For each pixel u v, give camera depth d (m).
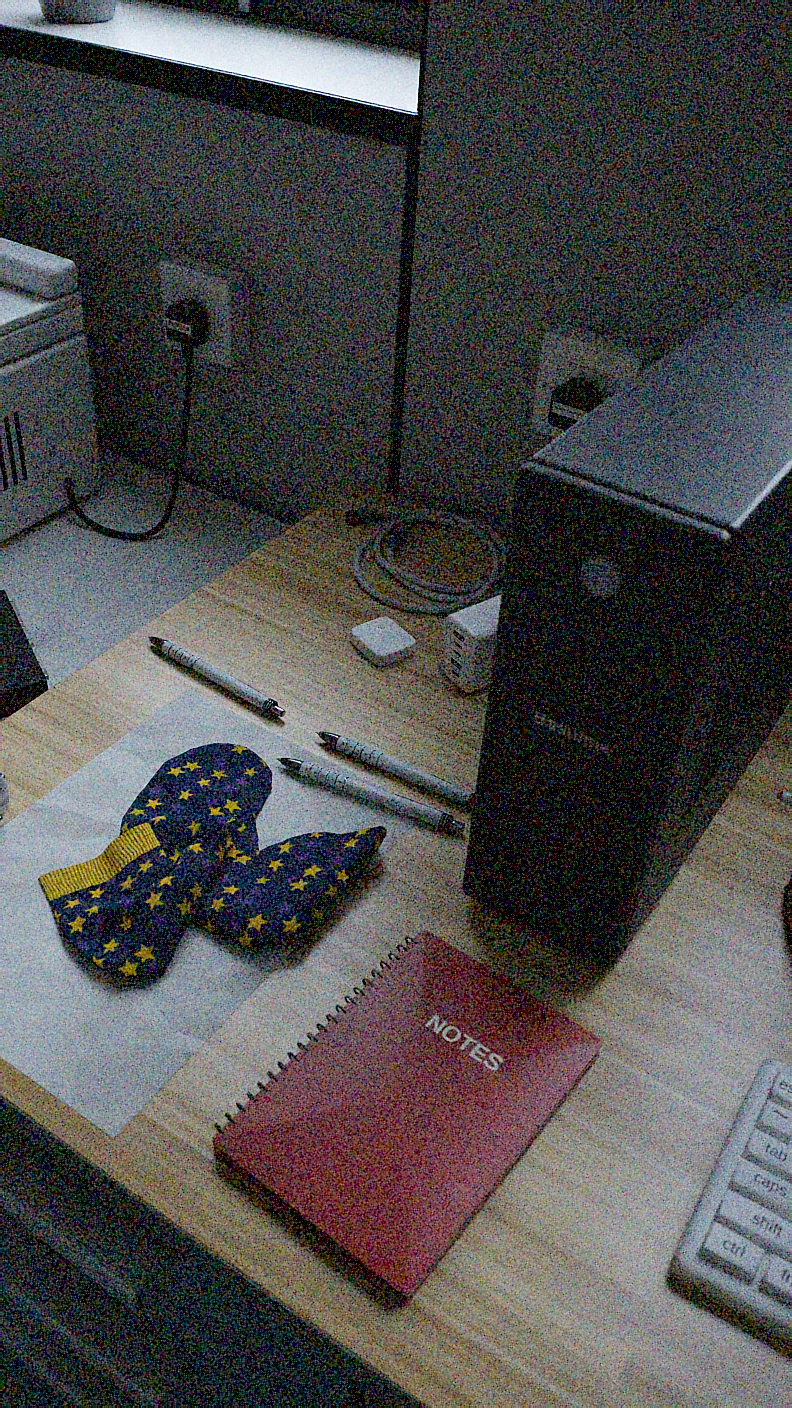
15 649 0.999
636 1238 0.583
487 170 0.923
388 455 1.126
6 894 0.728
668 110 0.824
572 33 0.833
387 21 1.105
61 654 1.041
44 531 1.191
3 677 0.970
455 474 1.093
